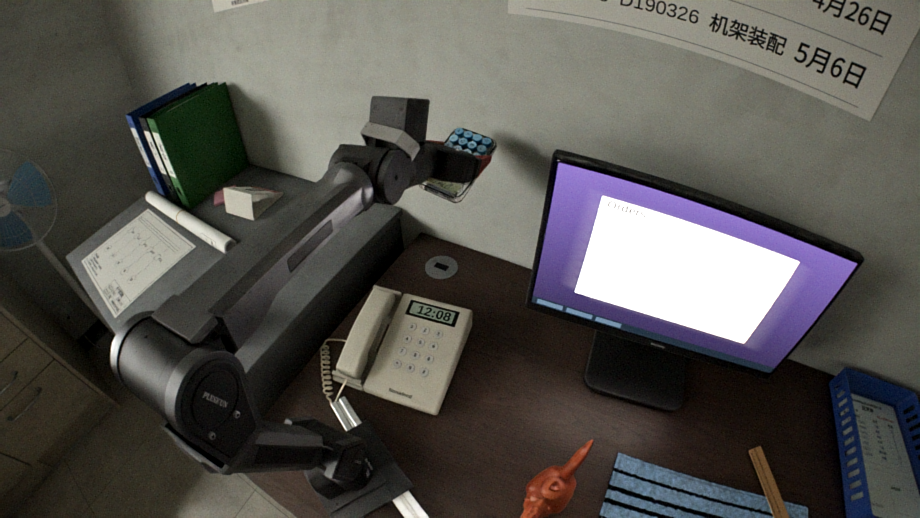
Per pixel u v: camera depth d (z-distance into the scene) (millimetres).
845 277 371
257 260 238
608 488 515
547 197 522
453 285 846
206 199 1004
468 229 902
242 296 218
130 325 178
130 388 169
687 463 534
